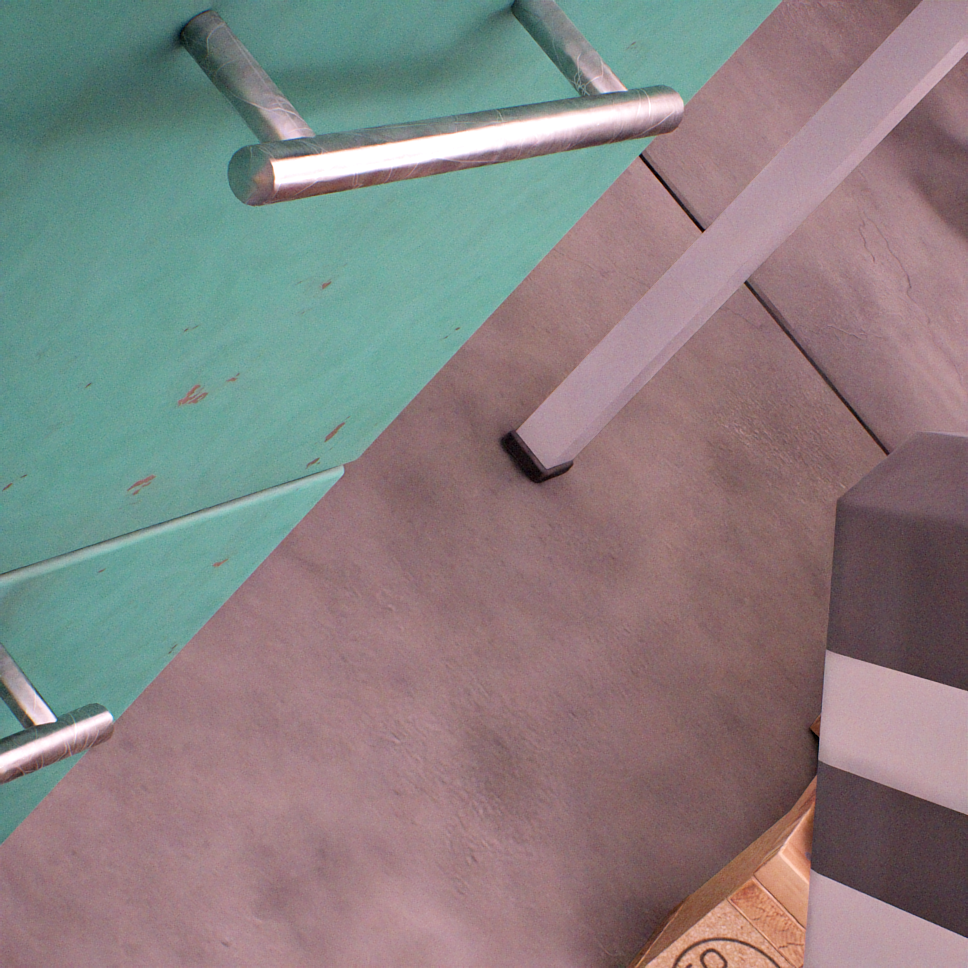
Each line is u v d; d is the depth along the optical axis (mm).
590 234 1963
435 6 645
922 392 2156
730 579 1795
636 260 1984
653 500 1793
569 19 677
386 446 1634
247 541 919
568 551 1691
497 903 1440
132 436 755
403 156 582
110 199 613
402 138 583
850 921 75
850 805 75
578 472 1755
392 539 1580
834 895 75
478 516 1651
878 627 73
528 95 739
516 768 1522
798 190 1578
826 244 2211
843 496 76
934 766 71
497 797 1496
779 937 1387
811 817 1408
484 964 1404
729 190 2156
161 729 1356
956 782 70
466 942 1405
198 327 719
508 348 1793
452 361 1739
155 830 1310
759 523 1864
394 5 629
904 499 73
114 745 1328
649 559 1746
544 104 637
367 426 900
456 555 1611
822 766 76
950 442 74
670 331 1642
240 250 693
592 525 1727
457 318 867
